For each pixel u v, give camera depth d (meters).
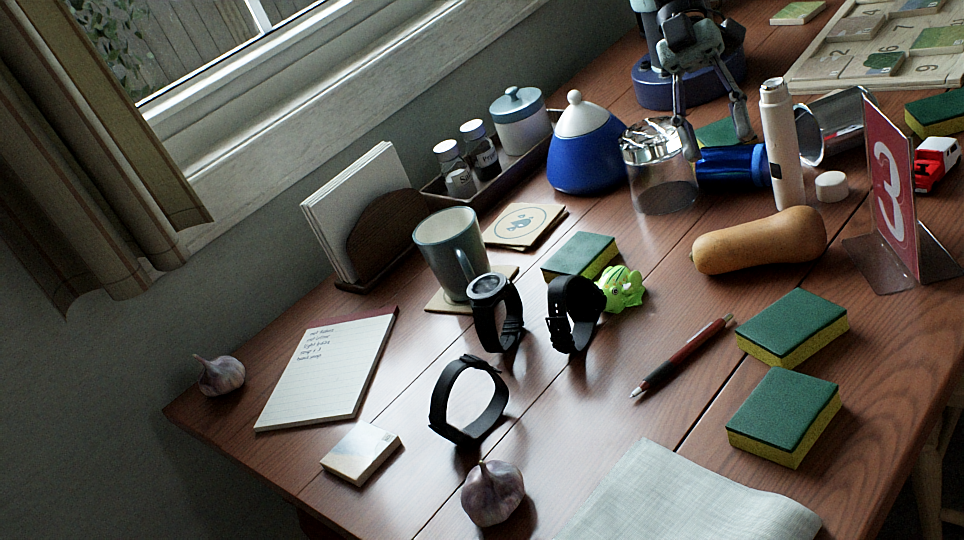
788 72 1.167
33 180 0.824
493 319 0.837
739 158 0.956
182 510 1.165
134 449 1.100
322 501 0.791
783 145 0.864
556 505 0.688
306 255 1.236
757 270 0.851
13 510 1.010
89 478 1.066
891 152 0.724
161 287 1.088
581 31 1.601
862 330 0.734
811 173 0.964
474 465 0.759
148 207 0.892
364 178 1.092
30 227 0.914
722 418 0.704
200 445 1.167
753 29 1.368
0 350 0.969
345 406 0.889
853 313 0.755
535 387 0.819
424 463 0.784
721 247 0.834
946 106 0.938
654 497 0.655
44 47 0.810
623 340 0.832
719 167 0.969
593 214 1.059
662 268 0.910
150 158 0.970
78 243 0.864
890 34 1.170
